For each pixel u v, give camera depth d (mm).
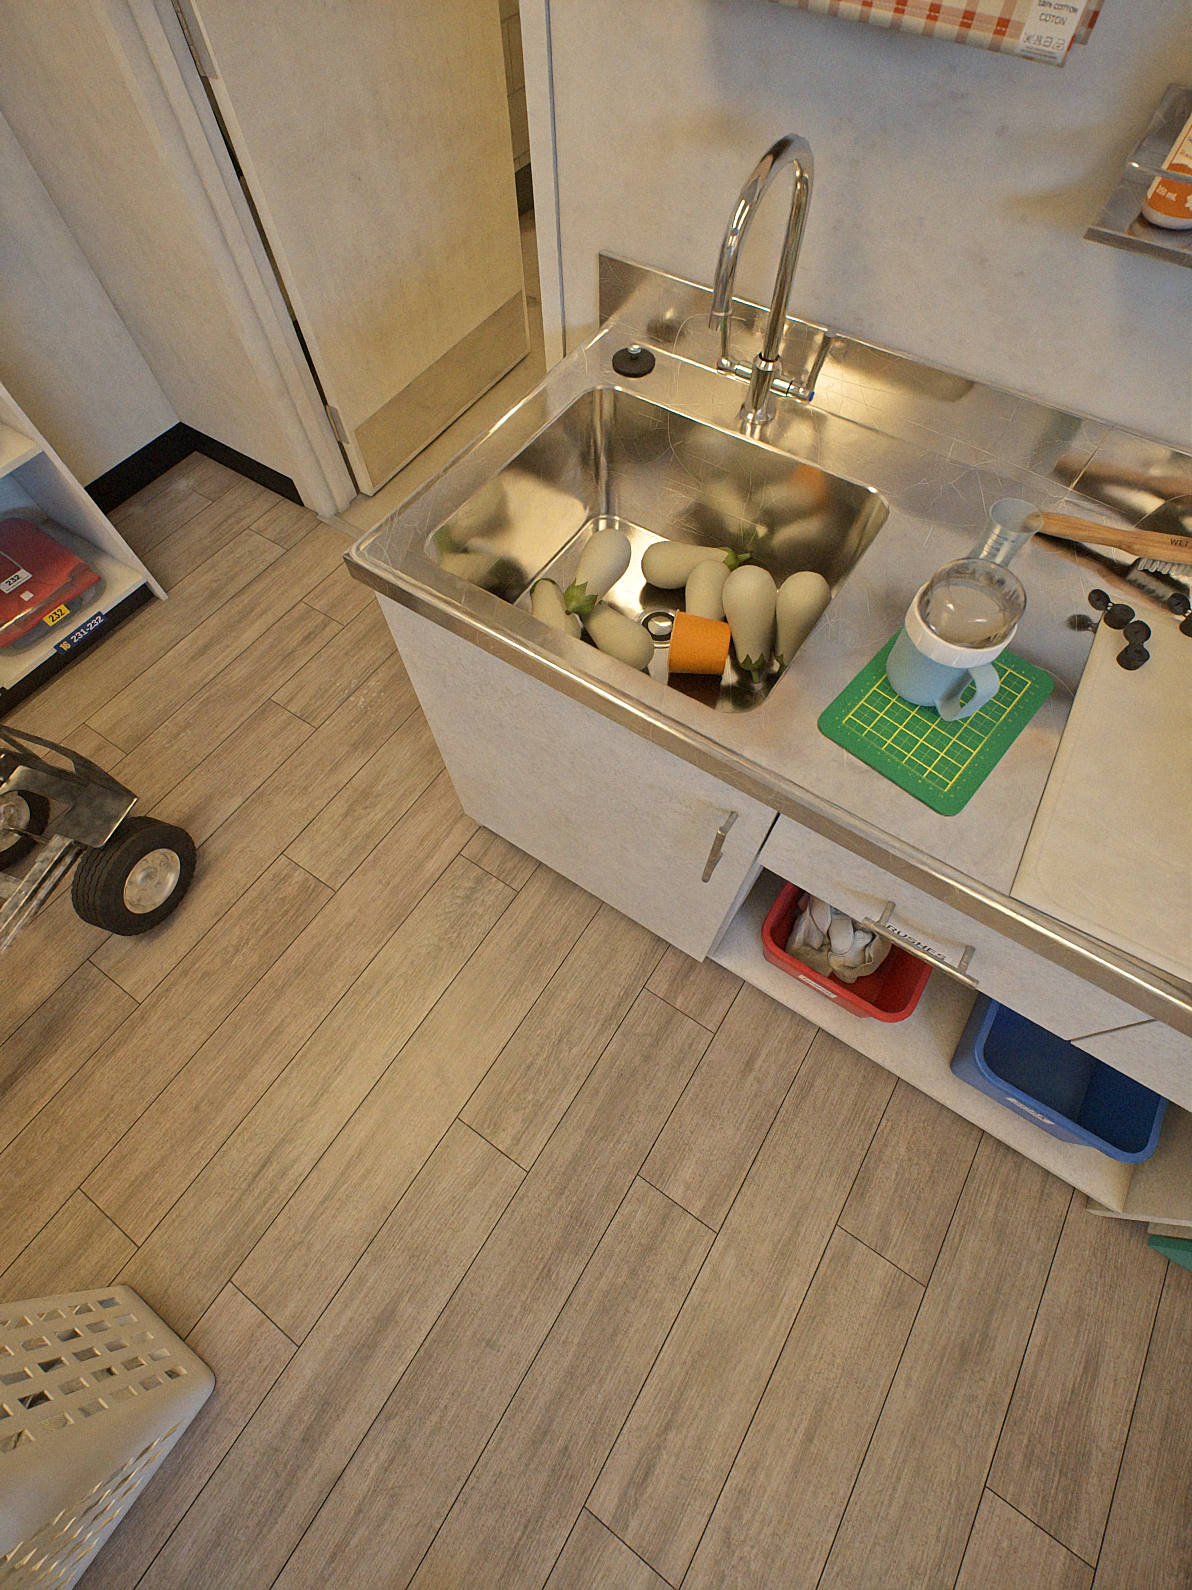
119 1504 1076
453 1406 1204
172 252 1647
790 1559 1113
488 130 1980
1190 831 716
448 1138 1396
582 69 894
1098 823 721
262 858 1679
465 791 1486
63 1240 1321
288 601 2058
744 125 843
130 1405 1008
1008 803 734
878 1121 1405
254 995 1529
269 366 1801
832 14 640
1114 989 673
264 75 1435
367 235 1806
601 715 883
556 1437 1184
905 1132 1395
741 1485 1154
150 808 1744
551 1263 1298
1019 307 826
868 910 875
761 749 767
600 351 1110
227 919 1610
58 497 1855
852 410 1012
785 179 861
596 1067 1456
